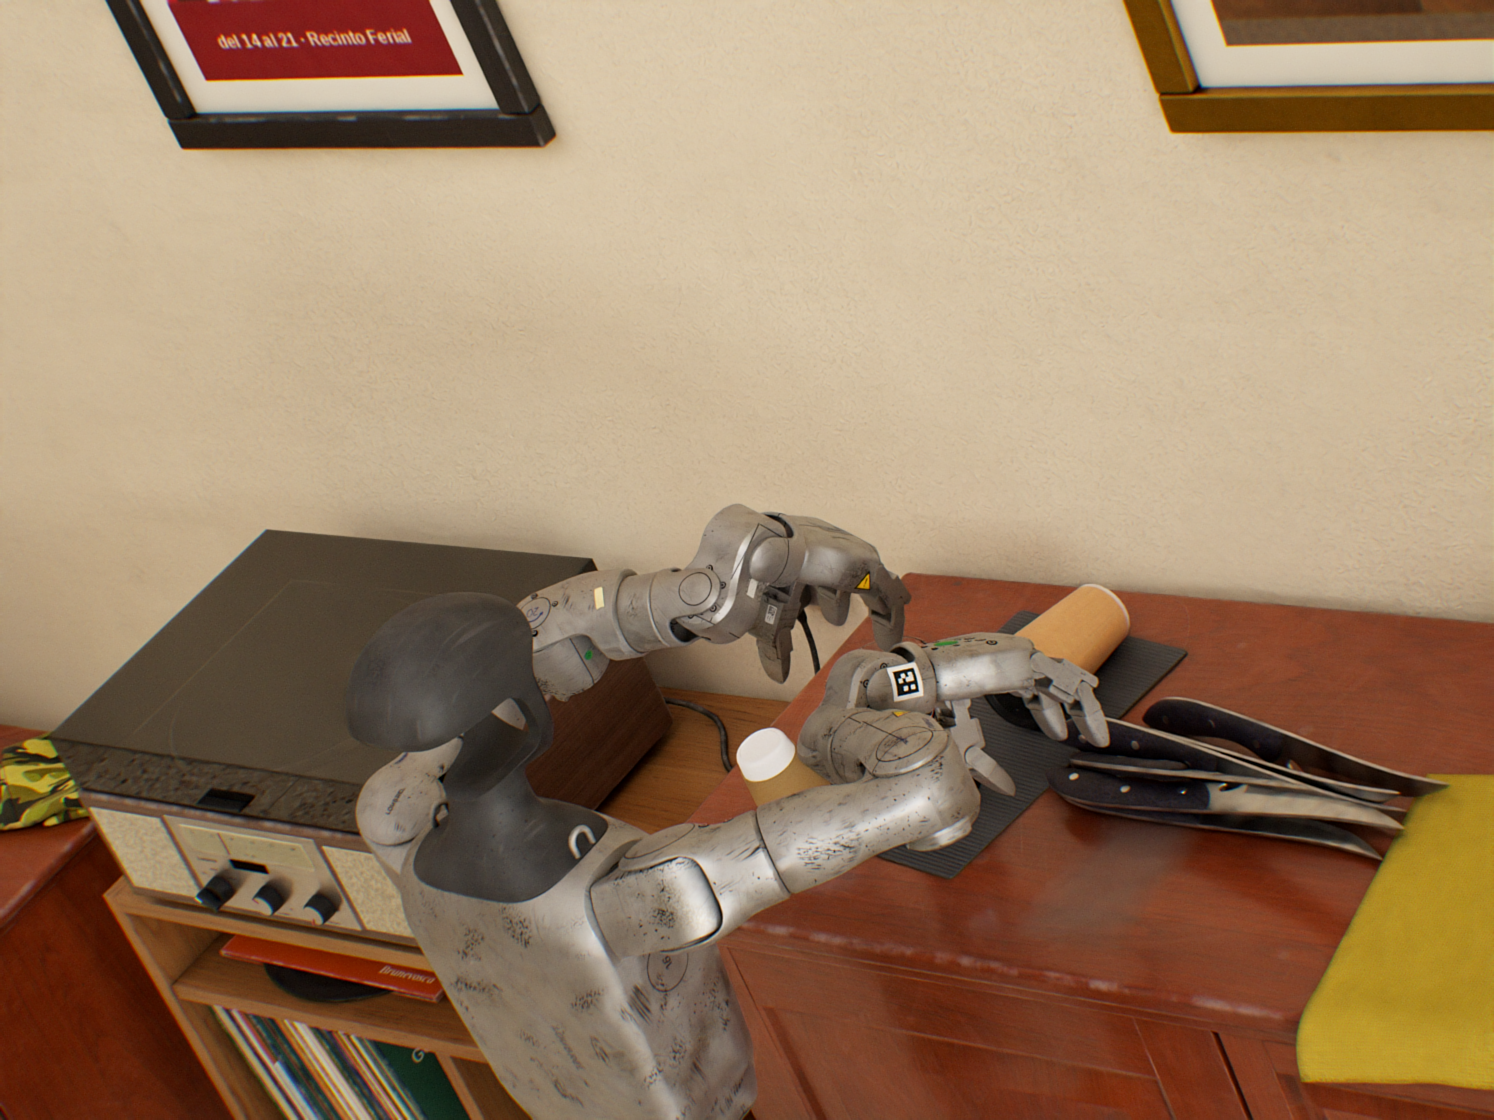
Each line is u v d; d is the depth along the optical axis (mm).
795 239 3287
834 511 3493
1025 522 3350
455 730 2662
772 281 3339
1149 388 3153
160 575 4250
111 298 3954
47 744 4378
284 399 3889
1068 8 2937
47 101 3795
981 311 3210
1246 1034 2819
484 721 2788
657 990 2761
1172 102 2903
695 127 3269
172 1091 4413
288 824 3554
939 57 3050
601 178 3383
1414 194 2857
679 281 3412
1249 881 2908
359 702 2676
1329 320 2988
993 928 2976
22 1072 4248
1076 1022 2954
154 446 4087
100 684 4486
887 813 2661
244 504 4058
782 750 3091
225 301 3839
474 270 3573
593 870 2715
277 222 3703
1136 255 3064
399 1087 3833
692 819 3252
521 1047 2836
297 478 3968
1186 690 3143
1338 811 2900
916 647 2842
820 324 3339
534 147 3371
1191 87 2885
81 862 4289
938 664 2839
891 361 3316
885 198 3190
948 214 3158
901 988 3063
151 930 3888
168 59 3613
